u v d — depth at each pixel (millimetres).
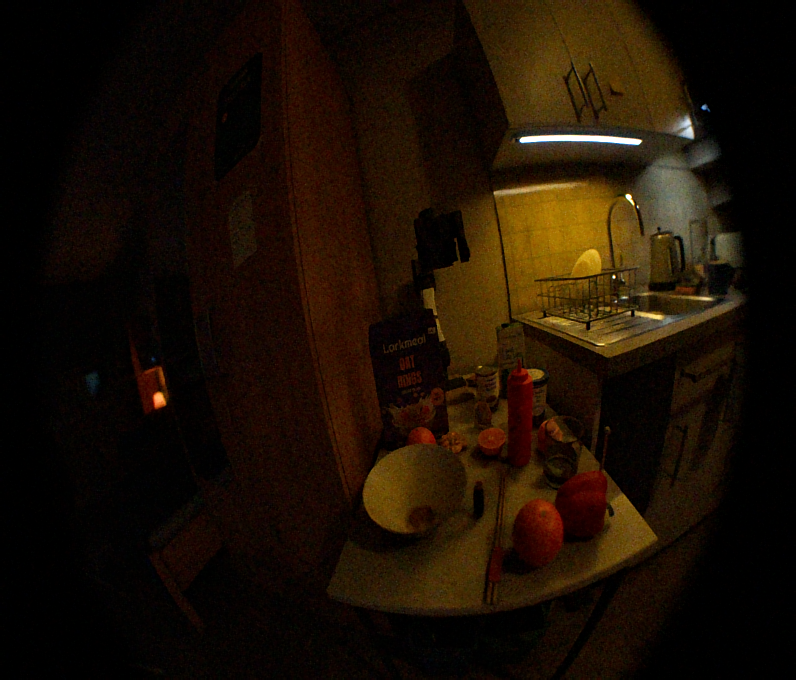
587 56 341
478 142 778
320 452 443
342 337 554
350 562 289
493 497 337
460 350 943
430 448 405
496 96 500
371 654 519
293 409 443
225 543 744
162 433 1382
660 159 466
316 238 472
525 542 195
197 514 705
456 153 812
